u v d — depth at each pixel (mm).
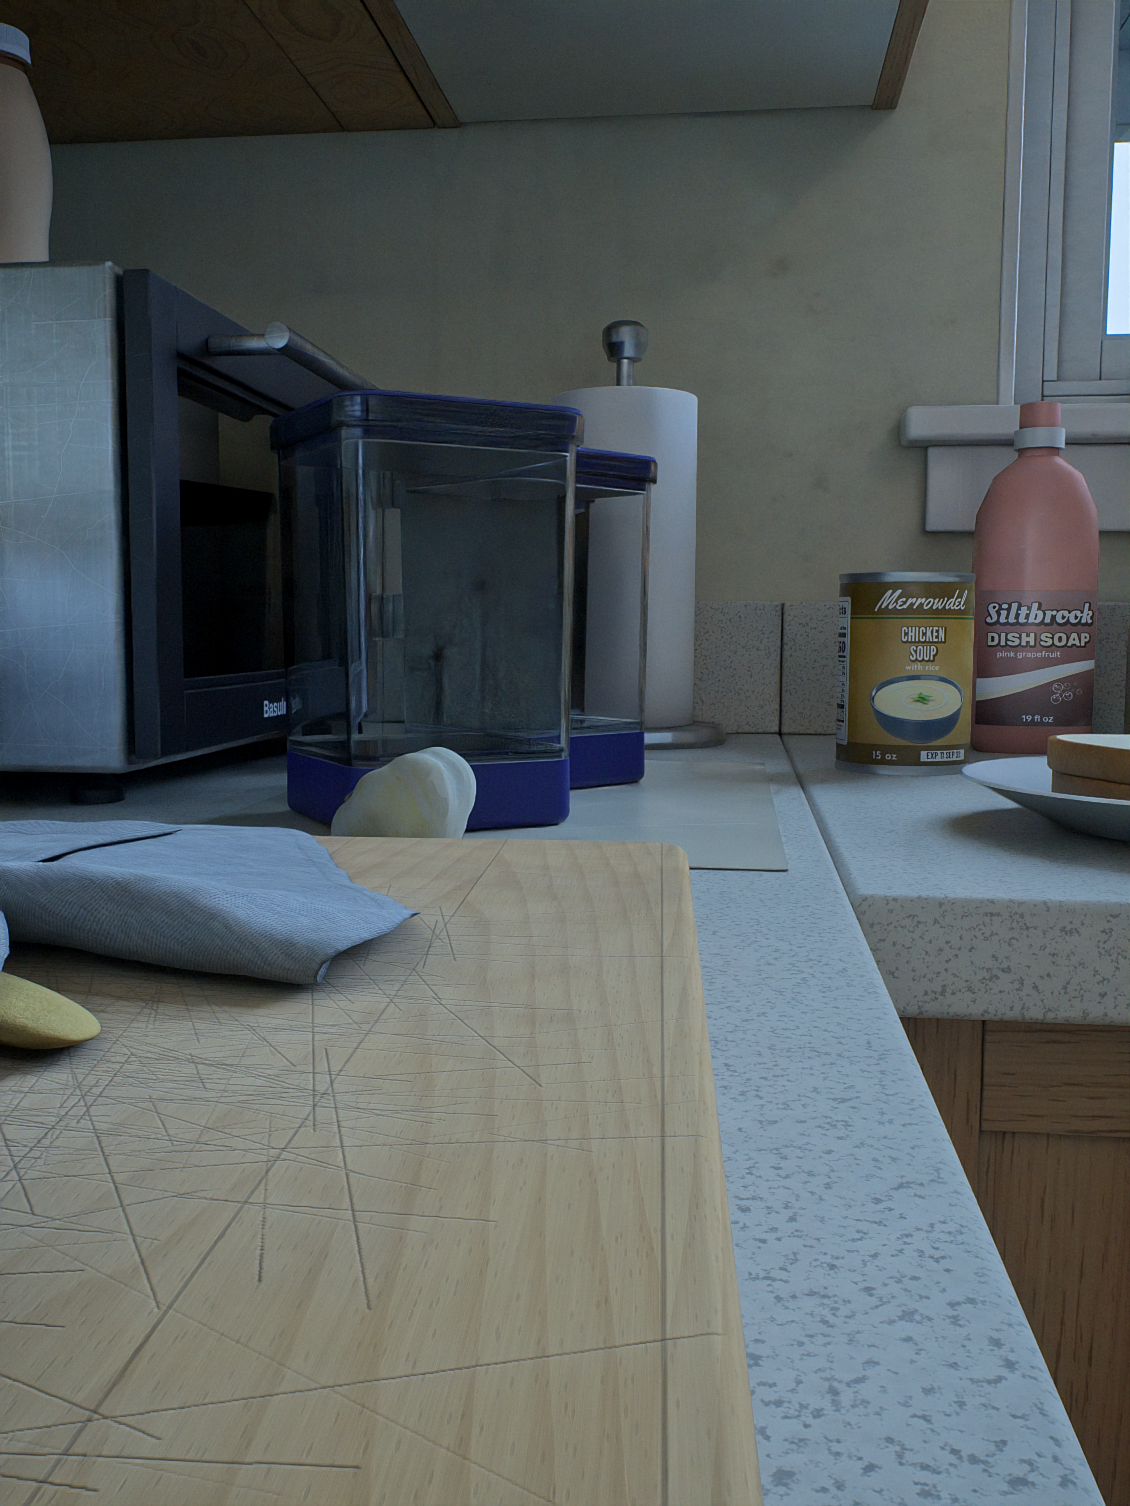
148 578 577
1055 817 522
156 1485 92
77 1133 156
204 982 223
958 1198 193
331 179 1055
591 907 284
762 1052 258
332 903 257
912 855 484
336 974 228
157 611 579
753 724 1033
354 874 320
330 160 1054
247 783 696
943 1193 194
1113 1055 442
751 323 1025
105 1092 170
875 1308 161
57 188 1083
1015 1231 458
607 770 677
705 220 1022
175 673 598
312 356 643
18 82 755
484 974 228
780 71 929
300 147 1056
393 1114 163
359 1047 189
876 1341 154
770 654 1026
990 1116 449
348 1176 144
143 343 568
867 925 412
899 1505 125
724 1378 106
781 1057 255
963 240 1001
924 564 1025
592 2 828
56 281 566
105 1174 145
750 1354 151
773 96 973
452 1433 98
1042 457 867
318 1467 94
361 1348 110
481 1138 155
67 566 577
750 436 1033
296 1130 157
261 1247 128
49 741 585
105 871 236
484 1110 164
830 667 1022
